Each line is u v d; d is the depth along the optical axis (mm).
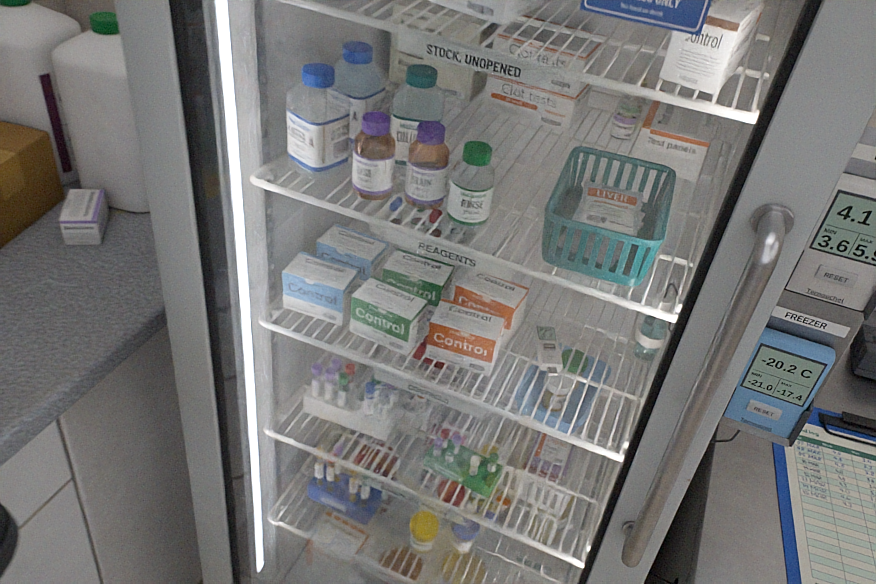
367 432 1168
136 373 1182
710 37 643
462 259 829
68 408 1003
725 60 646
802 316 722
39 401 960
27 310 1082
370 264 1055
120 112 1176
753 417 782
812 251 666
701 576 866
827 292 681
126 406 1187
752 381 758
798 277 683
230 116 819
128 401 1187
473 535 1239
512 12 752
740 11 649
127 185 1254
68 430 1080
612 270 819
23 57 1187
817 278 677
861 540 926
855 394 1129
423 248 841
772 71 722
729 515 934
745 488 970
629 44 754
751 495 962
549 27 774
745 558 891
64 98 1194
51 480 1083
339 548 1261
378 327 996
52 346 1033
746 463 1002
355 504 1288
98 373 1033
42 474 1062
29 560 1099
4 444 919
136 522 1327
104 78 1145
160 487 1362
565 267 809
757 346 736
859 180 627
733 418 793
